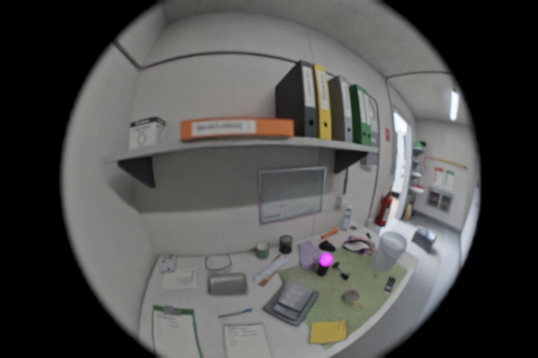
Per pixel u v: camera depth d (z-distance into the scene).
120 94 0.225
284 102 0.524
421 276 0.464
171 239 0.590
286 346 0.177
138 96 0.359
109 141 0.245
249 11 0.363
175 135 0.509
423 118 1.350
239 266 0.623
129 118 0.371
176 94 0.456
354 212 1.044
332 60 0.669
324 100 0.399
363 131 0.494
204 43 0.404
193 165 0.571
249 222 0.726
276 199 0.746
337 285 0.448
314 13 0.345
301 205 0.812
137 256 0.361
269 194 0.726
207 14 0.288
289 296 0.397
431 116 1.015
